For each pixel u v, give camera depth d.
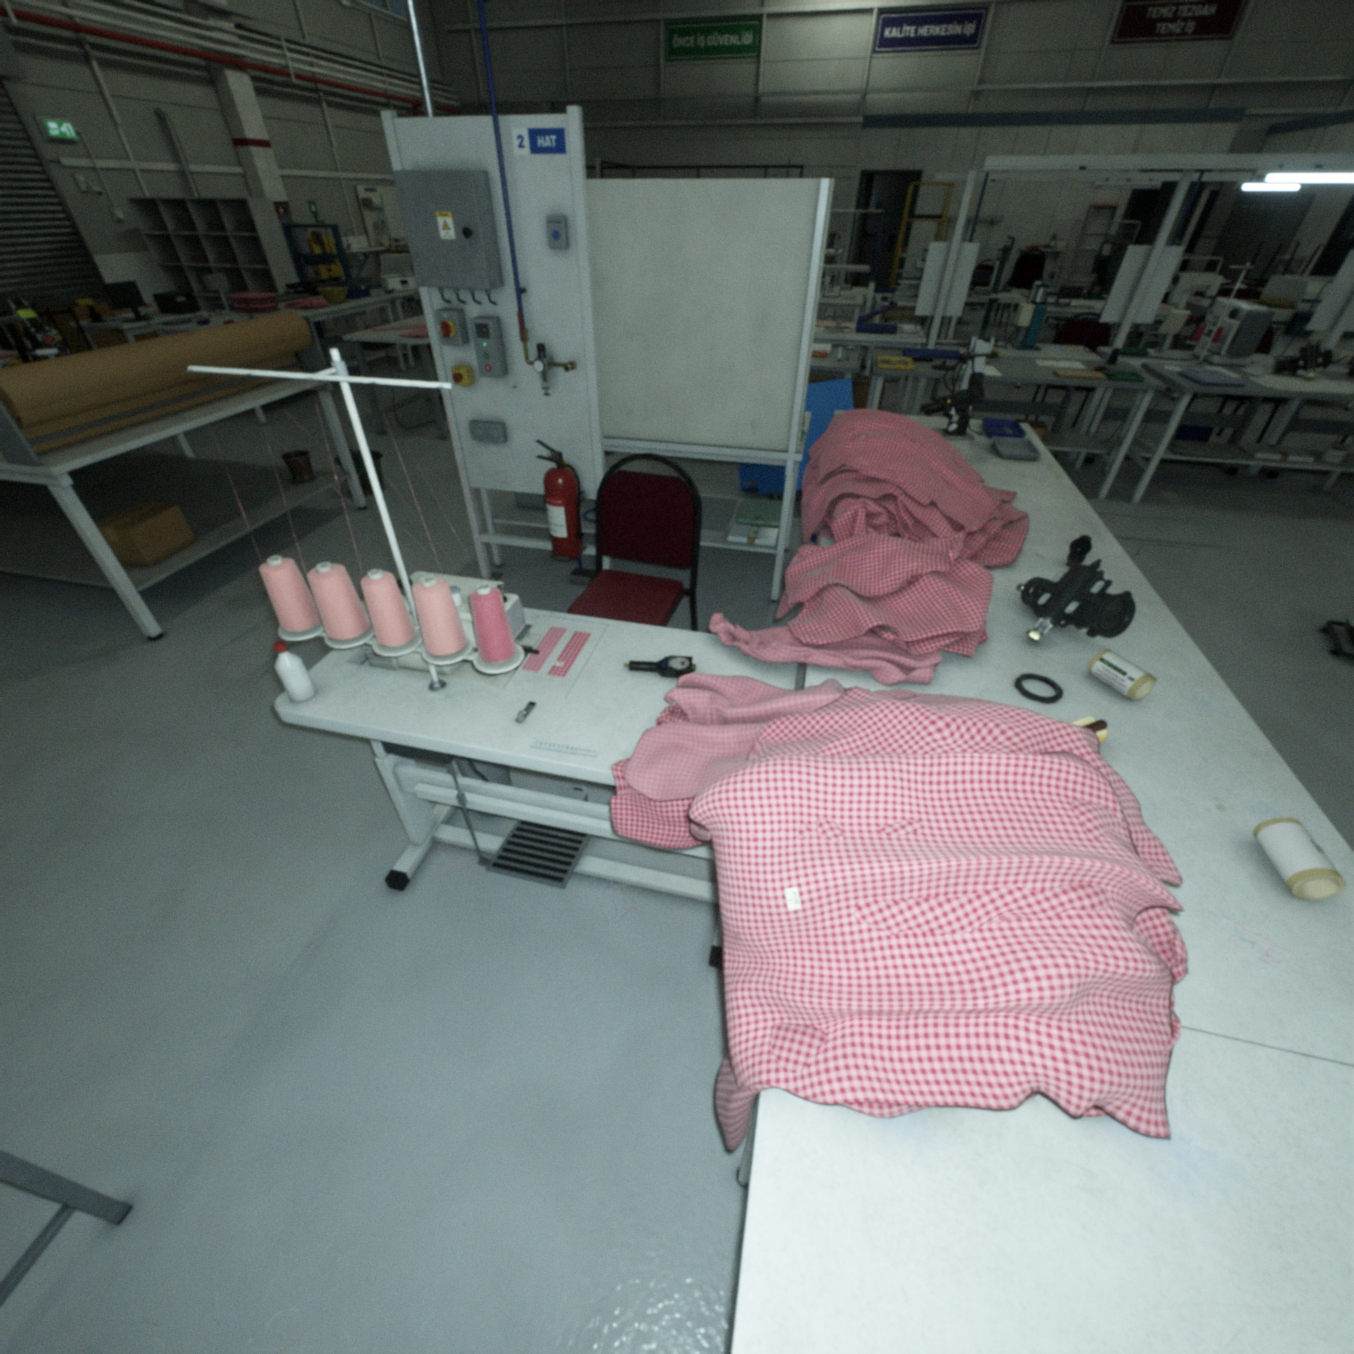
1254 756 1.238
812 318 2.391
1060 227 11.270
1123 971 0.682
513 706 1.412
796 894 0.790
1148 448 4.409
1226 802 1.143
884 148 11.192
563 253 2.319
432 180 2.169
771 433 2.691
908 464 1.911
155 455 4.241
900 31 12.352
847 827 0.841
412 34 2.042
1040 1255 0.652
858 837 0.825
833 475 2.053
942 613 1.480
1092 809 0.821
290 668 1.367
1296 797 1.153
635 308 2.519
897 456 1.931
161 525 2.996
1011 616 1.652
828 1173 0.706
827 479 2.074
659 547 2.407
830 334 4.811
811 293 2.328
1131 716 1.333
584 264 2.319
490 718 1.380
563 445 2.787
